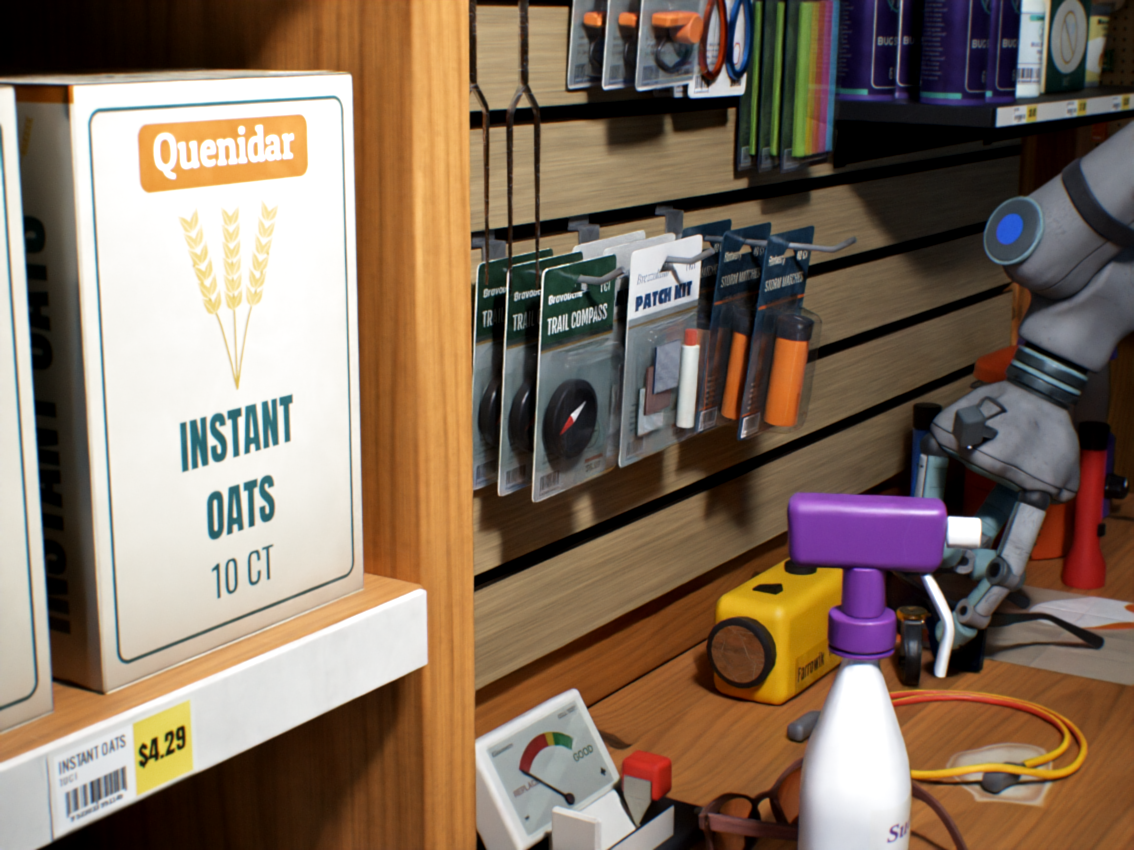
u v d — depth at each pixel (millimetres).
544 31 1197
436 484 701
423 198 672
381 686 725
